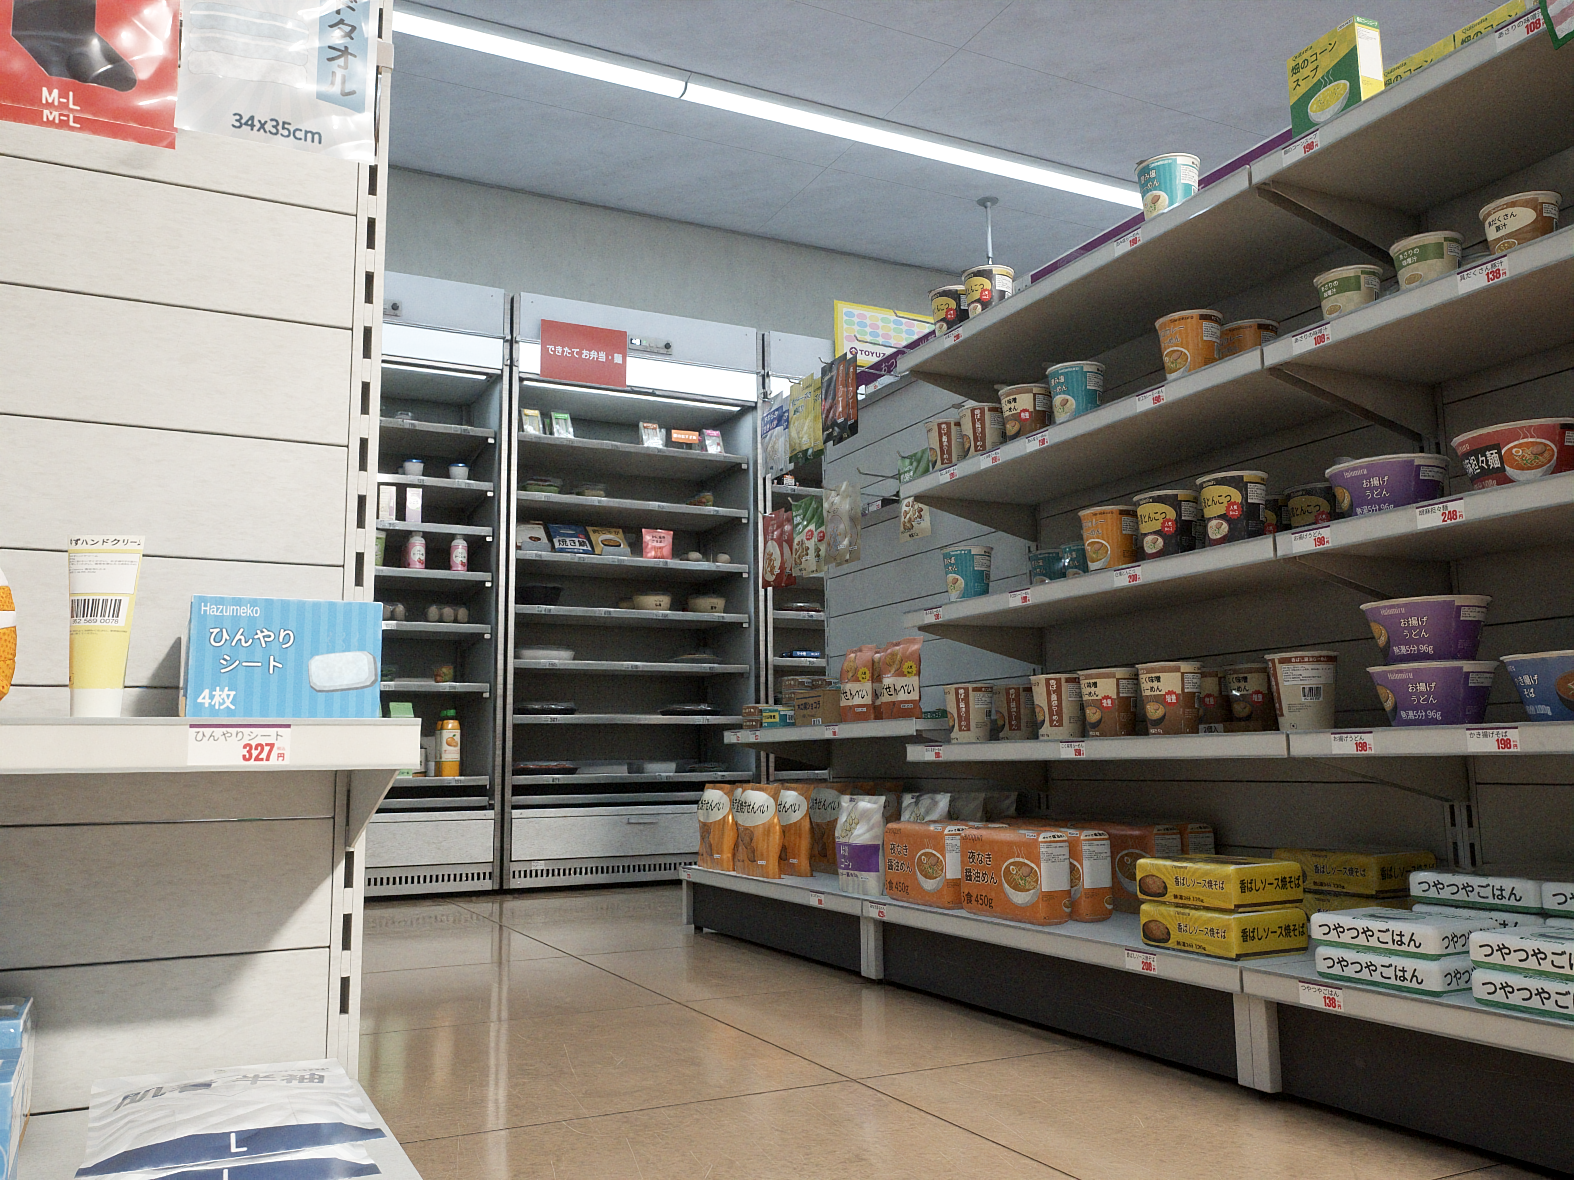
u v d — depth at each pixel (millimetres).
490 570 4157
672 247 5316
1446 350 1610
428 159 4779
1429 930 1302
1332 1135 1333
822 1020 1960
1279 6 3874
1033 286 2088
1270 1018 1469
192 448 1025
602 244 5173
